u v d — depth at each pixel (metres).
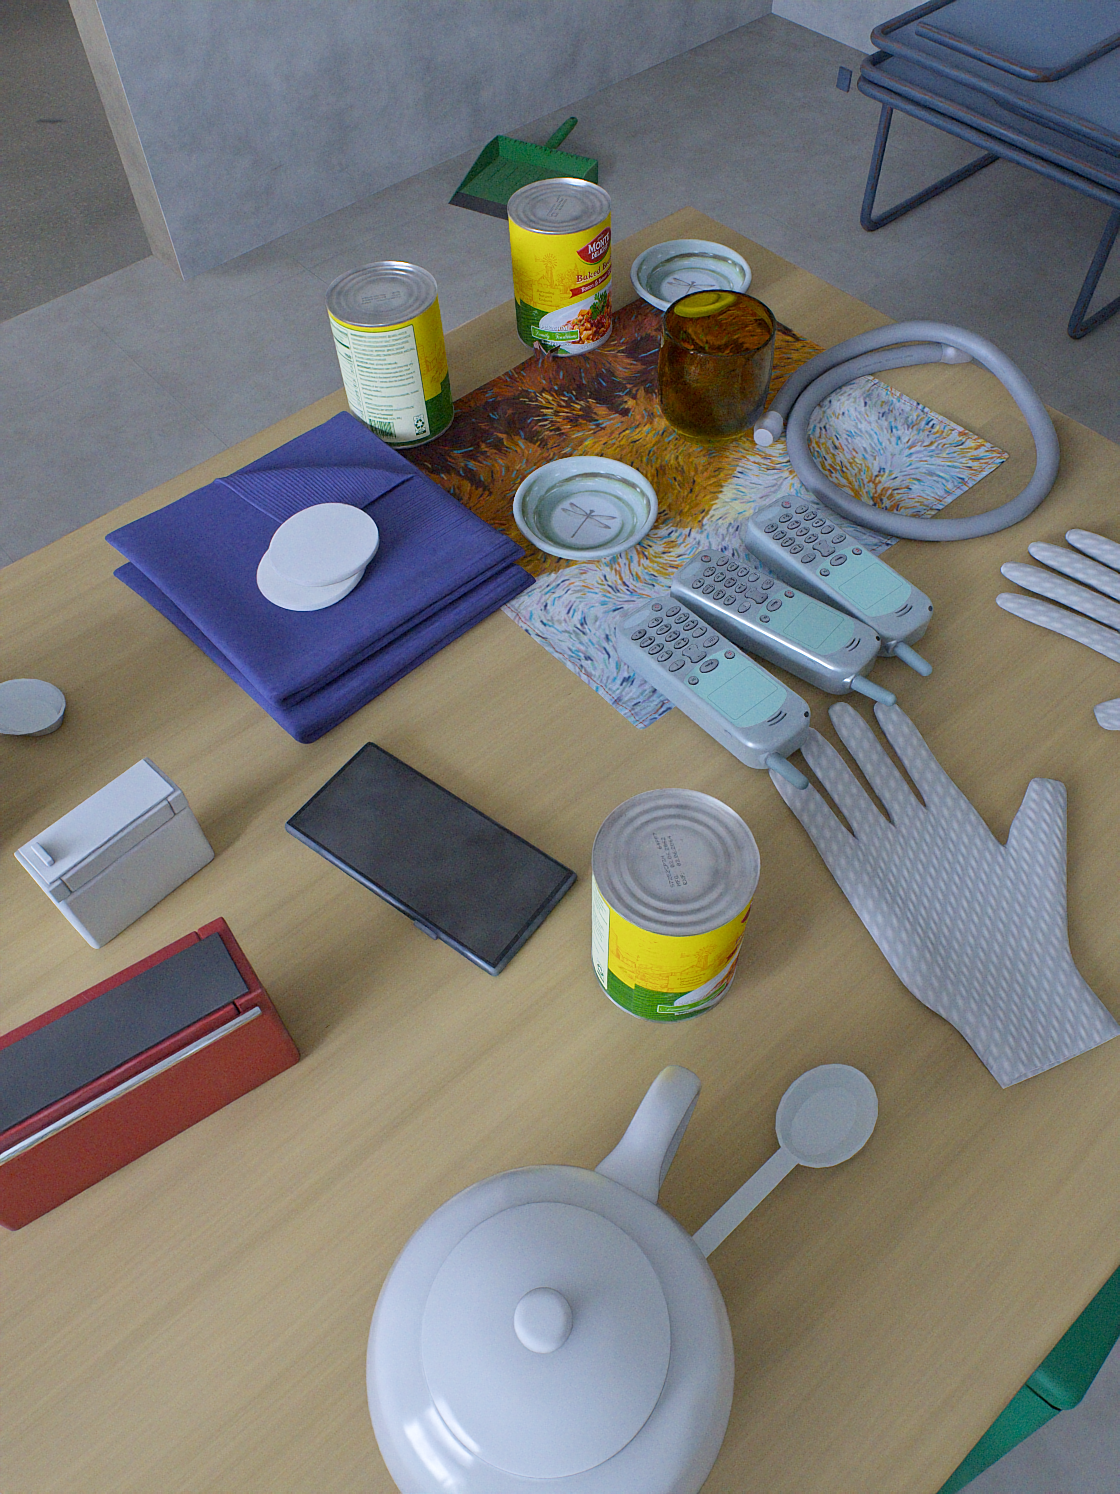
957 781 0.658
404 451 0.830
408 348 0.767
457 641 0.727
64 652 0.729
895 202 2.351
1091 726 0.678
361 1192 0.534
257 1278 0.514
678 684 0.669
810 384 0.845
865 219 2.244
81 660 0.724
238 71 2.061
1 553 1.823
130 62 1.928
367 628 0.682
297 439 0.808
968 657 0.710
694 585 0.709
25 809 0.661
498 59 2.414
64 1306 0.509
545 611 0.738
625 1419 0.374
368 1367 0.420
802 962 0.596
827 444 0.825
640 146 2.500
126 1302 0.509
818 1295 0.505
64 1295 0.511
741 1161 0.539
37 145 2.566
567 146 2.507
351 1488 0.467
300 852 0.640
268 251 2.297
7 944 0.612
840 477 0.804
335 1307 0.506
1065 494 0.791
